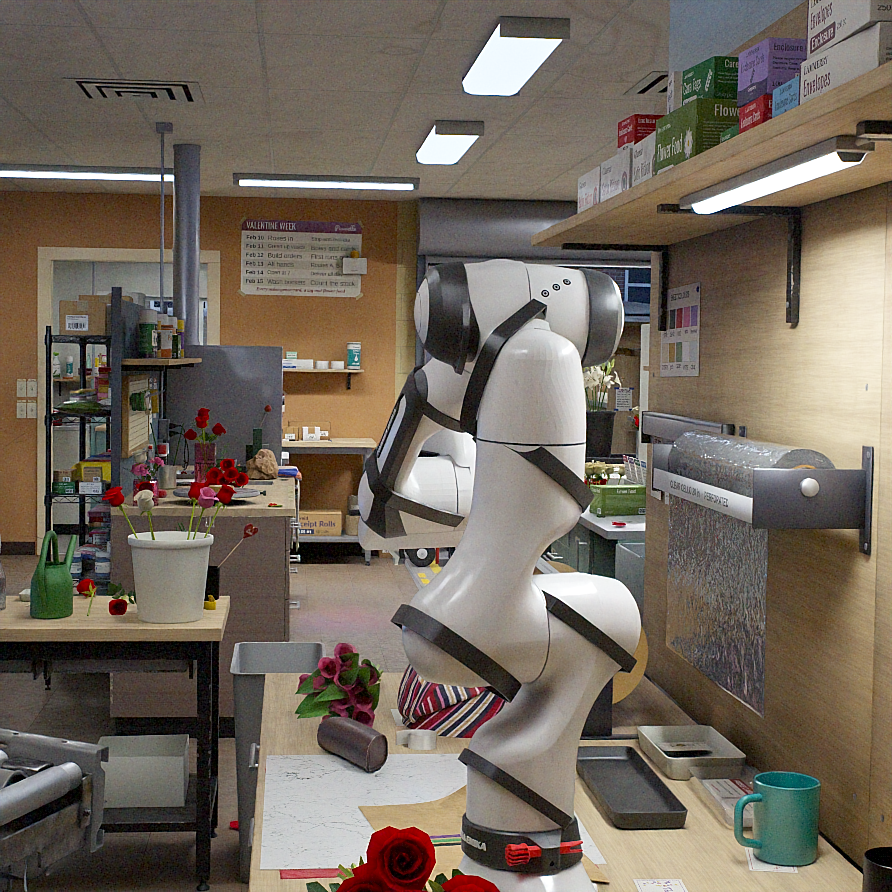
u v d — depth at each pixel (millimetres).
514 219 11756
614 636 1602
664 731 2496
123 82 6891
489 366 1565
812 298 2118
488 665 1541
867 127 1381
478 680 1559
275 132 8419
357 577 10948
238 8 5405
